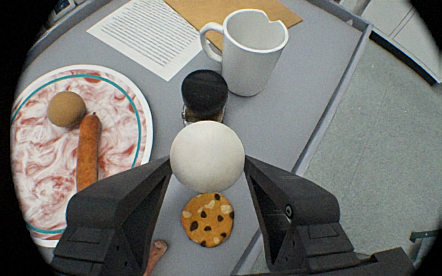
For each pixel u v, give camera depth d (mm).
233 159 119
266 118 294
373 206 902
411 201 935
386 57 1359
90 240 59
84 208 63
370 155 1009
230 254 220
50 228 189
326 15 420
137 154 233
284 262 82
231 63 248
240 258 217
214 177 114
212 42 335
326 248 65
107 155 241
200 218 223
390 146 1049
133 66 303
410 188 964
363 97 1161
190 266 210
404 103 1199
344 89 303
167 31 340
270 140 281
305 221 73
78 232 61
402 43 1243
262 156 270
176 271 206
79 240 58
